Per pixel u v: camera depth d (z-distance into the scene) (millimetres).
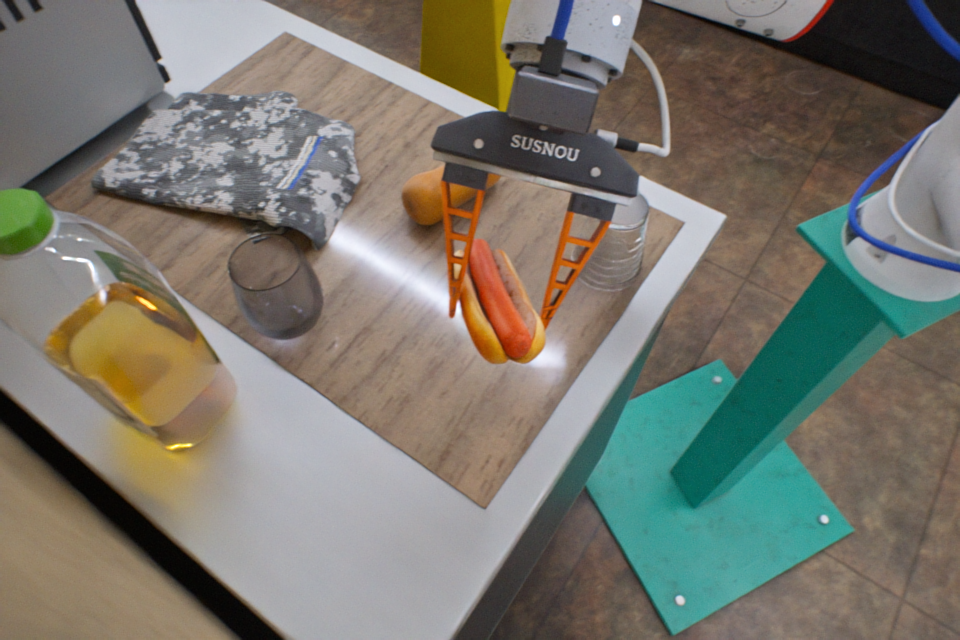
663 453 1538
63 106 767
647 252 735
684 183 2030
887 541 1441
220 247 740
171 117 850
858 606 1369
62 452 859
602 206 409
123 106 830
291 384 648
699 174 2051
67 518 464
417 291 706
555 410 633
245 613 767
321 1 2565
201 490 590
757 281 1826
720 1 393
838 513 1461
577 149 401
